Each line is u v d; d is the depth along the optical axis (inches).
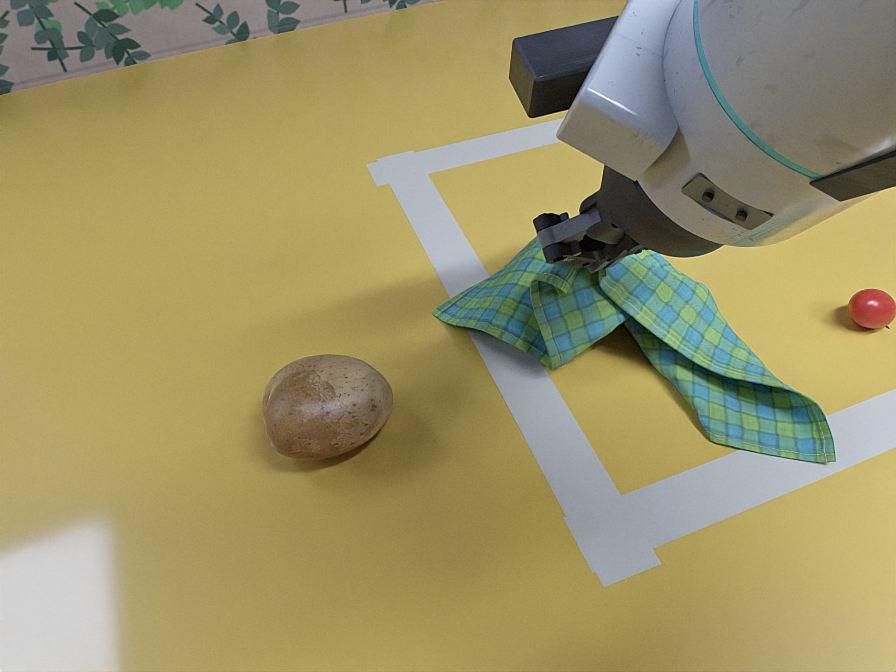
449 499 17.57
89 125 29.83
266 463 18.43
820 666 14.61
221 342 21.28
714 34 8.12
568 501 17.40
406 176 26.47
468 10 35.81
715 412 18.64
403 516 17.30
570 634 15.29
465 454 18.42
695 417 18.92
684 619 15.40
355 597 16.00
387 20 35.35
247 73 32.24
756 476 17.67
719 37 8.03
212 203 25.84
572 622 15.46
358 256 23.63
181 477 18.22
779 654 14.82
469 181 26.16
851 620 15.21
